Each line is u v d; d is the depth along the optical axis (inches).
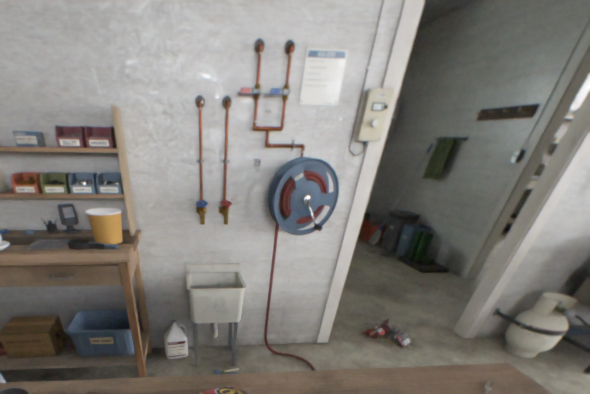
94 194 65.01
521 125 123.82
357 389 28.43
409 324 112.99
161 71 59.23
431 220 170.97
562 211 81.95
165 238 77.98
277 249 81.98
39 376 85.61
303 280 88.01
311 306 93.39
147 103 61.91
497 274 92.57
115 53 57.25
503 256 90.59
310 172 64.63
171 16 54.99
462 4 144.75
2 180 66.44
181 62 58.69
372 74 61.98
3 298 84.10
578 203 81.00
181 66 59.03
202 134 65.68
